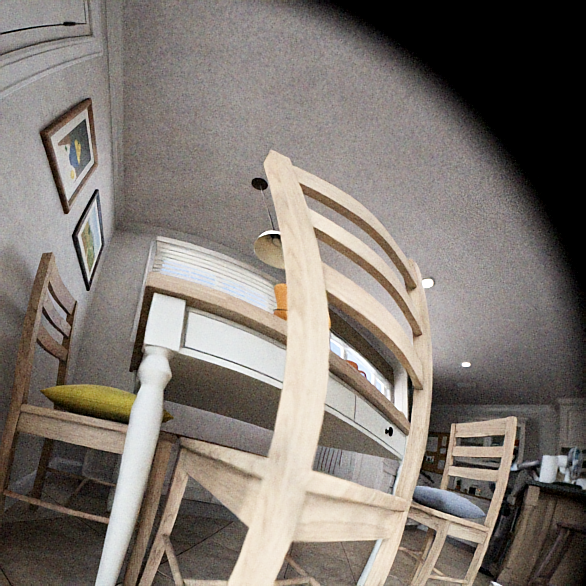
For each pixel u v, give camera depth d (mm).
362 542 986
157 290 378
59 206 572
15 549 692
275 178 96
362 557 747
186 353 417
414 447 142
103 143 477
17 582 537
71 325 931
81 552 780
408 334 783
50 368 1202
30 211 443
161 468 578
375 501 155
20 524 869
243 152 380
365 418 398
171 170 762
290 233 123
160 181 911
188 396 885
